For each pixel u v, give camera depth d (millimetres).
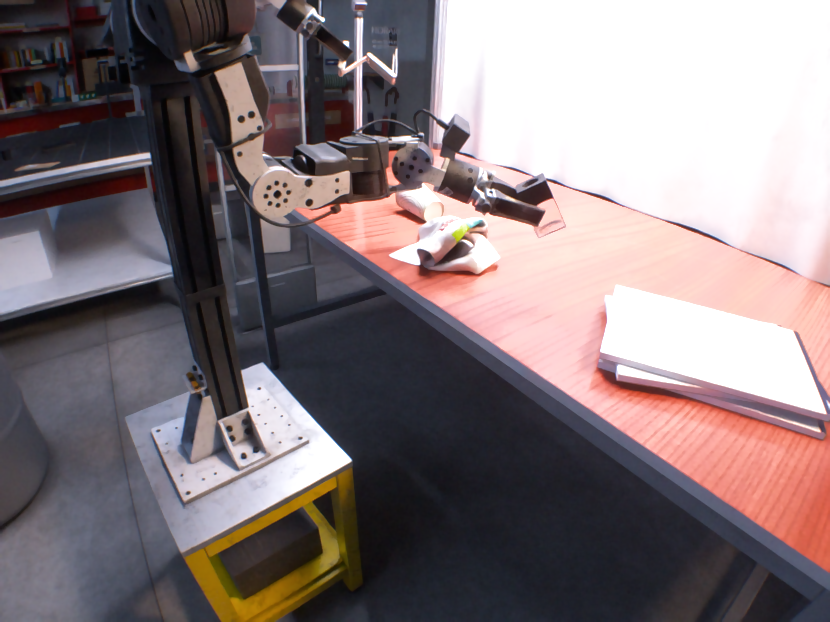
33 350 1719
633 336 590
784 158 872
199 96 433
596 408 510
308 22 708
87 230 2350
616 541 1156
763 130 887
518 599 1015
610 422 491
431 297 720
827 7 708
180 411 864
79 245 2162
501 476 1354
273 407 883
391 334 2001
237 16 380
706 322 631
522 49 1369
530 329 652
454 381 1742
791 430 476
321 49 2525
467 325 654
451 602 1006
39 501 1104
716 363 541
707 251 975
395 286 783
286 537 877
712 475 422
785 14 768
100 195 3208
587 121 1262
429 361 1845
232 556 825
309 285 2044
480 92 1546
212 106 425
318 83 2680
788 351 570
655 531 1179
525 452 1442
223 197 1662
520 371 588
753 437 468
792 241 912
